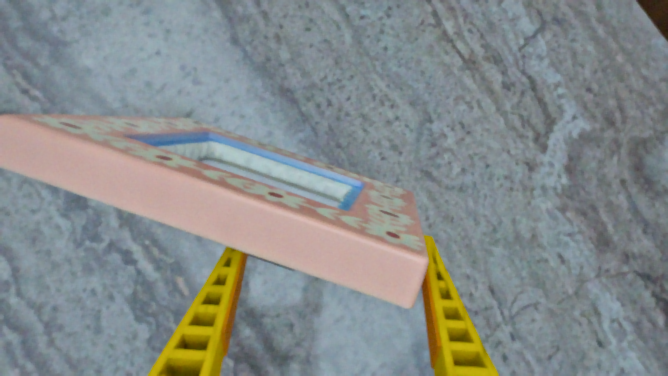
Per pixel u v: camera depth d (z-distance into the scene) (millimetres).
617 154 427
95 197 165
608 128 428
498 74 420
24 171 167
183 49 385
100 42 377
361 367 376
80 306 353
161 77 380
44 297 351
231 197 159
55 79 369
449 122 409
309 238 157
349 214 181
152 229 366
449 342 159
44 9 374
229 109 384
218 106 383
